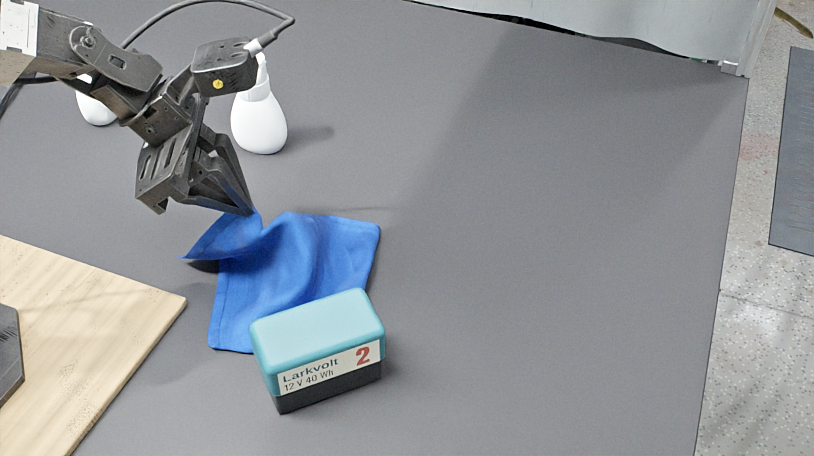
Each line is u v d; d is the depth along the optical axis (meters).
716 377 1.627
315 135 0.980
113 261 0.822
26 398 0.688
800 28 2.653
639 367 0.730
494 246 0.842
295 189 0.906
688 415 0.693
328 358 0.655
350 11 1.204
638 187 0.913
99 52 0.609
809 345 1.688
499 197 0.899
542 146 0.967
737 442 1.517
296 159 0.945
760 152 2.168
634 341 0.751
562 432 0.680
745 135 2.223
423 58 1.109
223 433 0.677
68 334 0.740
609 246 0.843
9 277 0.791
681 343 0.750
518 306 0.782
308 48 1.126
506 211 0.882
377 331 0.666
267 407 0.696
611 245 0.844
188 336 0.752
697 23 1.083
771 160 2.143
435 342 0.749
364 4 1.220
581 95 1.046
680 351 0.743
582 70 1.090
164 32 1.157
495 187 0.911
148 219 0.869
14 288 0.781
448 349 0.743
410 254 0.833
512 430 0.681
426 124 0.997
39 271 0.798
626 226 0.866
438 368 0.728
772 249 1.897
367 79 1.070
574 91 1.053
